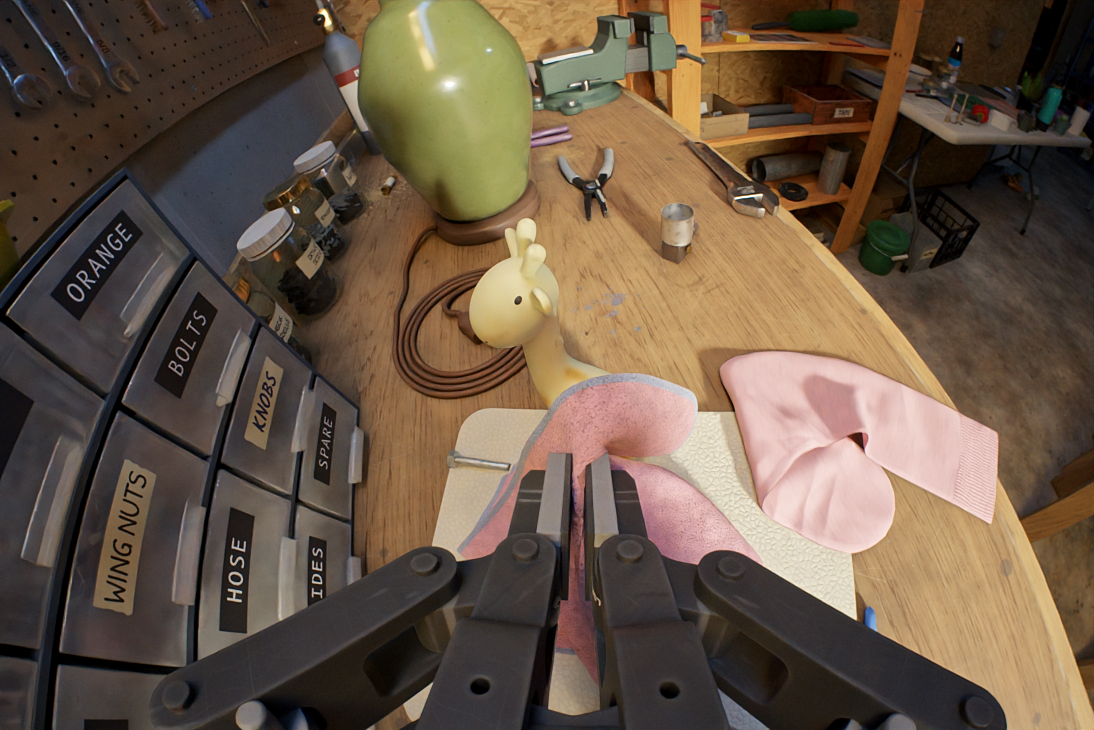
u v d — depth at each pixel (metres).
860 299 0.277
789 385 0.243
